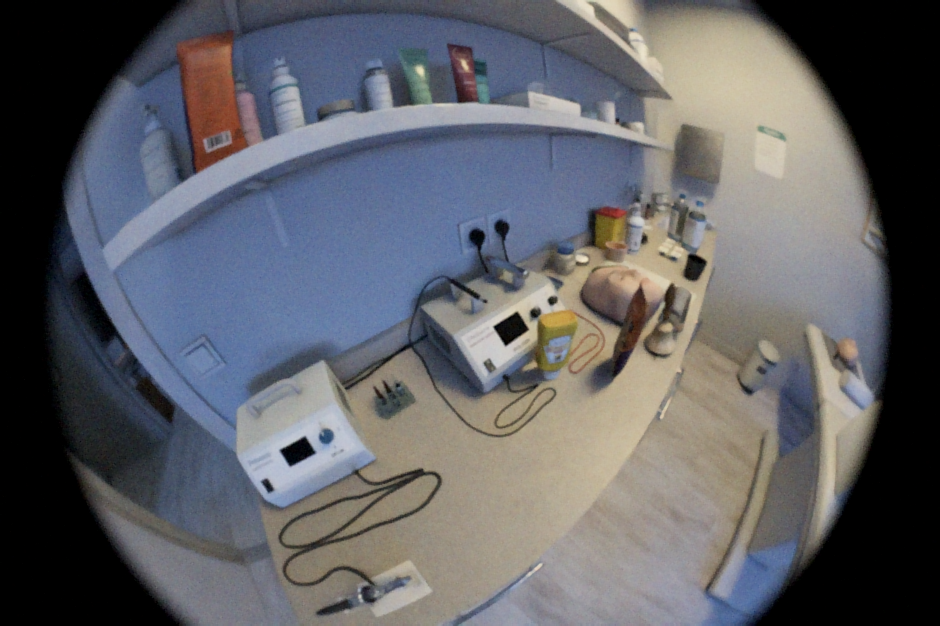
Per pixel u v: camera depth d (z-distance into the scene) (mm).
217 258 286
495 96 457
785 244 652
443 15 273
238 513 793
